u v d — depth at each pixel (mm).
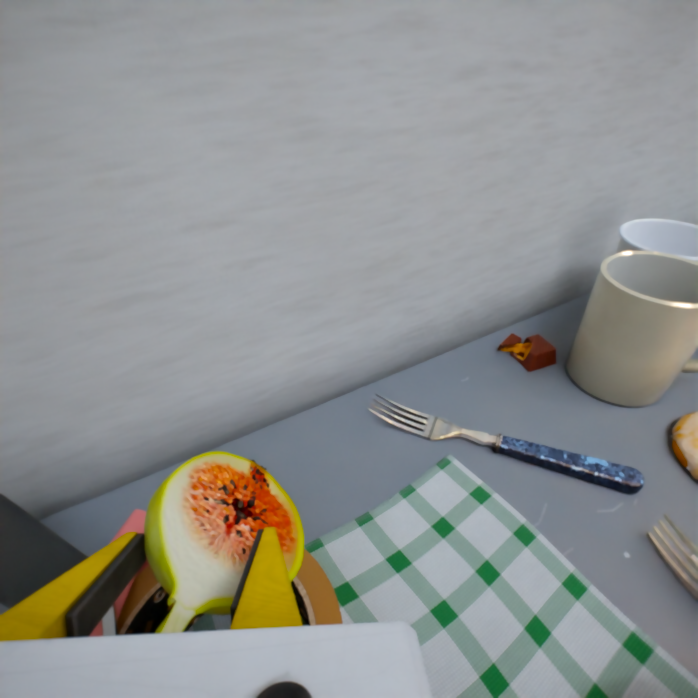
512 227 336
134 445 272
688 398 319
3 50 147
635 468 272
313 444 296
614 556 228
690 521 242
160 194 197
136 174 188
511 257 357
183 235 213
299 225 242
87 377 230
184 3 164
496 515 248
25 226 179
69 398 232
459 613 208
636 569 222
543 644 196
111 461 270
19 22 145
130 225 198
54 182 175
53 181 175
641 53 298
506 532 239
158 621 177
